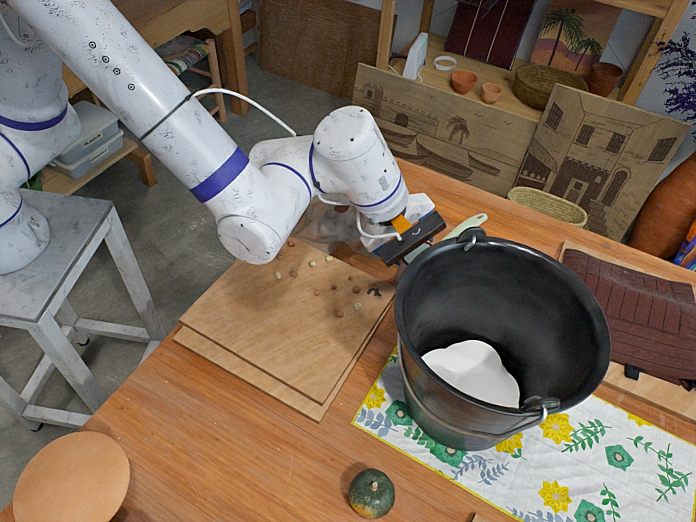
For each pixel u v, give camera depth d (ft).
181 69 7.494
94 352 5.913
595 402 3.057
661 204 6.305
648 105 7.408
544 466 2.794
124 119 2.201
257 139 8.701
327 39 9.182
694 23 6.482
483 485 2.716
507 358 3.094
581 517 2.627
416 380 2.475
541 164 6.796
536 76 7.135
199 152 2.262
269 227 2.413
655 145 5.980
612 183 6.470
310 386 2.958
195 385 3.031
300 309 3.311
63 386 5.620
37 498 2.292
